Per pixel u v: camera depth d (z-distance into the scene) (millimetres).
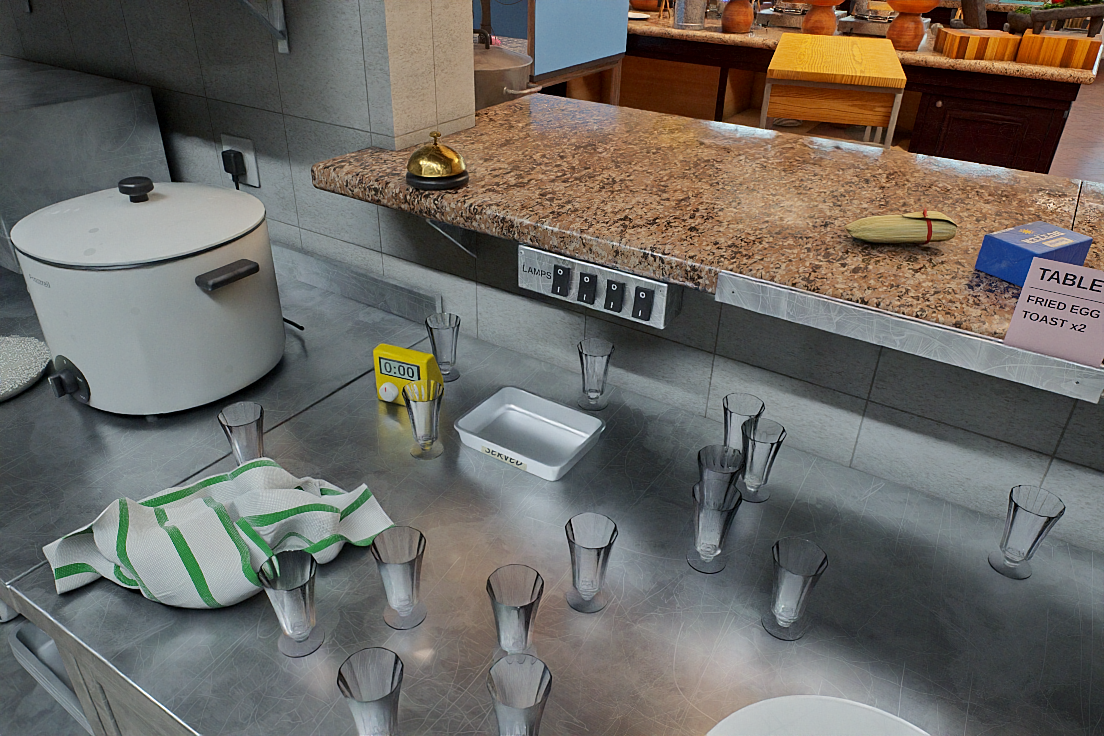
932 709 710
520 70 1729
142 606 792
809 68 3048
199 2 1324
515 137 1305
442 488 961
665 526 911
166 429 1053
